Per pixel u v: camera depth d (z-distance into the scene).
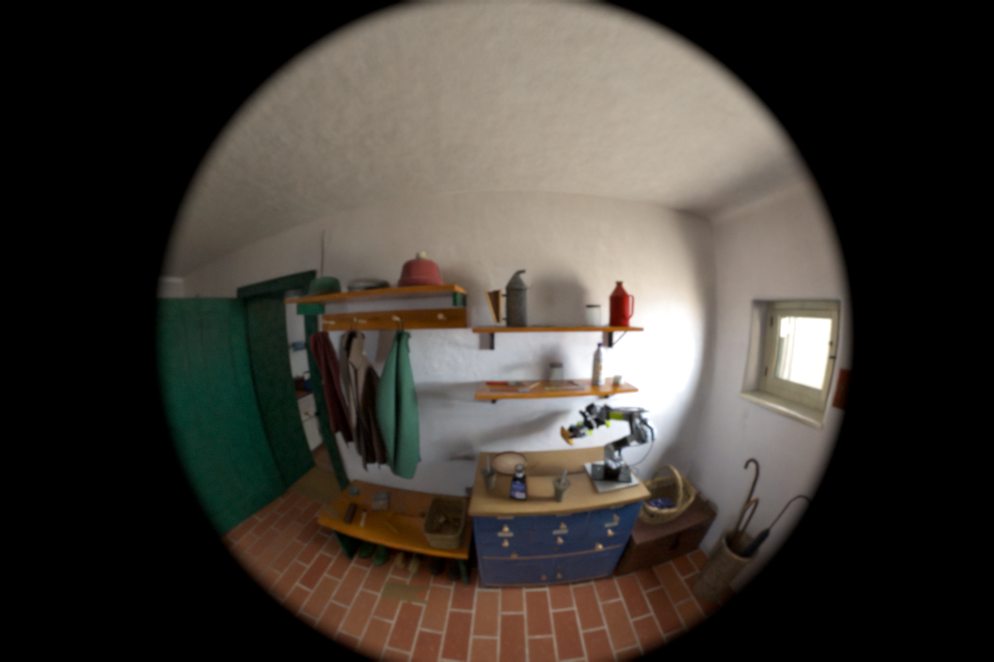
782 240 0.568
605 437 1.200
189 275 1.127
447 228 1.087
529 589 0.860
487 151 0.734
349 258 1.109
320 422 1.207
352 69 0.272
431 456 1.231
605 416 0.951
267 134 0.351
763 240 0.681
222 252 1.029
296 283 1.105
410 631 0.540
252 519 0.858
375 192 0.944
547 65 0.337
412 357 1.164
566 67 0.336
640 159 0.684
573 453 1.154
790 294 0.572
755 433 0.736
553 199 1.061
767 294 0.710
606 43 0.242
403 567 0.953
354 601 0.626
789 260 0.551
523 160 0.797
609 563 0.828
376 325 1.123
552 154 0.745
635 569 0.832
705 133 0.429
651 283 1.098
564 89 0.414
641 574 0.819
